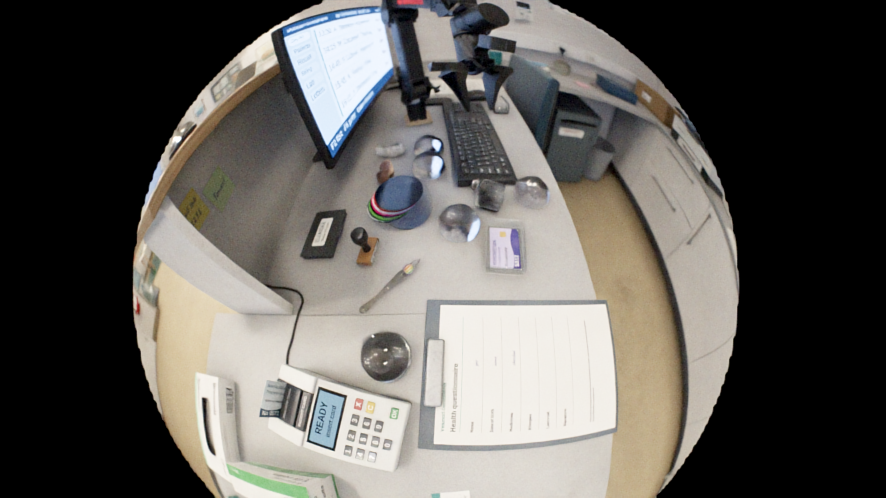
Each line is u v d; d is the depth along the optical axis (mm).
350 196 522
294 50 176
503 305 375
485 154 511
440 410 317
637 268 1147
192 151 139
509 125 607
